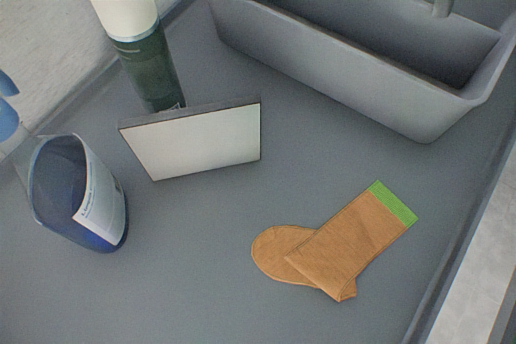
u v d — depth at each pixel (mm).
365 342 373
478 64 454
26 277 404
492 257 1260
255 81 517
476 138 474
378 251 411
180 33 558
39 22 416
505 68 523
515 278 413
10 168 450
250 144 421
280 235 420
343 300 391
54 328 382
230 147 417
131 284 400
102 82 506
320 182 450
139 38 346
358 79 433
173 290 397
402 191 444
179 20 569
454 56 463
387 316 384
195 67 529
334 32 550
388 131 480
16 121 244
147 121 342
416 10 444
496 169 429
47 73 460
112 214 372
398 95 415
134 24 330
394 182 449
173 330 380
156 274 405
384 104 443
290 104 500
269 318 384
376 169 457
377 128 482
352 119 488
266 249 413
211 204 439
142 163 406
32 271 407
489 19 519
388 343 373
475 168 456
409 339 371
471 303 1197
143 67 379
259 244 416
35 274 406
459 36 438
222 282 400
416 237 419
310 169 458
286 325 381
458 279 1230
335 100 502
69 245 420
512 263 1251
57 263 411
